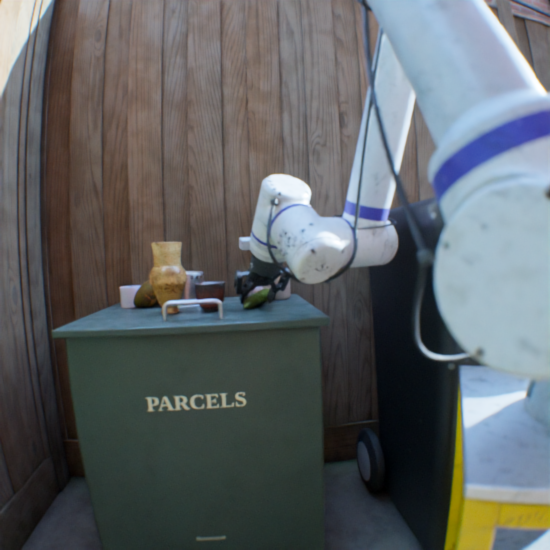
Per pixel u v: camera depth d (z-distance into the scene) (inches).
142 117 43.94
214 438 28.85
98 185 43.60
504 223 10.06
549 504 10.67
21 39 35.23
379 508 38.29
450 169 11.93
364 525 35.65
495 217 10.31
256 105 45.68
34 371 39.12
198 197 45.25
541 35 50.90
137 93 43.71
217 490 29.04
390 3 14.25
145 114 43.97
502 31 12.10
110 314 33.74
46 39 40.50
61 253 43.55
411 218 13.42
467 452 14.05
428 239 26.31
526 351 9.61
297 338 29.38
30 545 29.74
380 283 38.05
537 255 9.25
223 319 29.55
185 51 44.45
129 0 43.11
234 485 29.21
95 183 43.54
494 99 11.15
